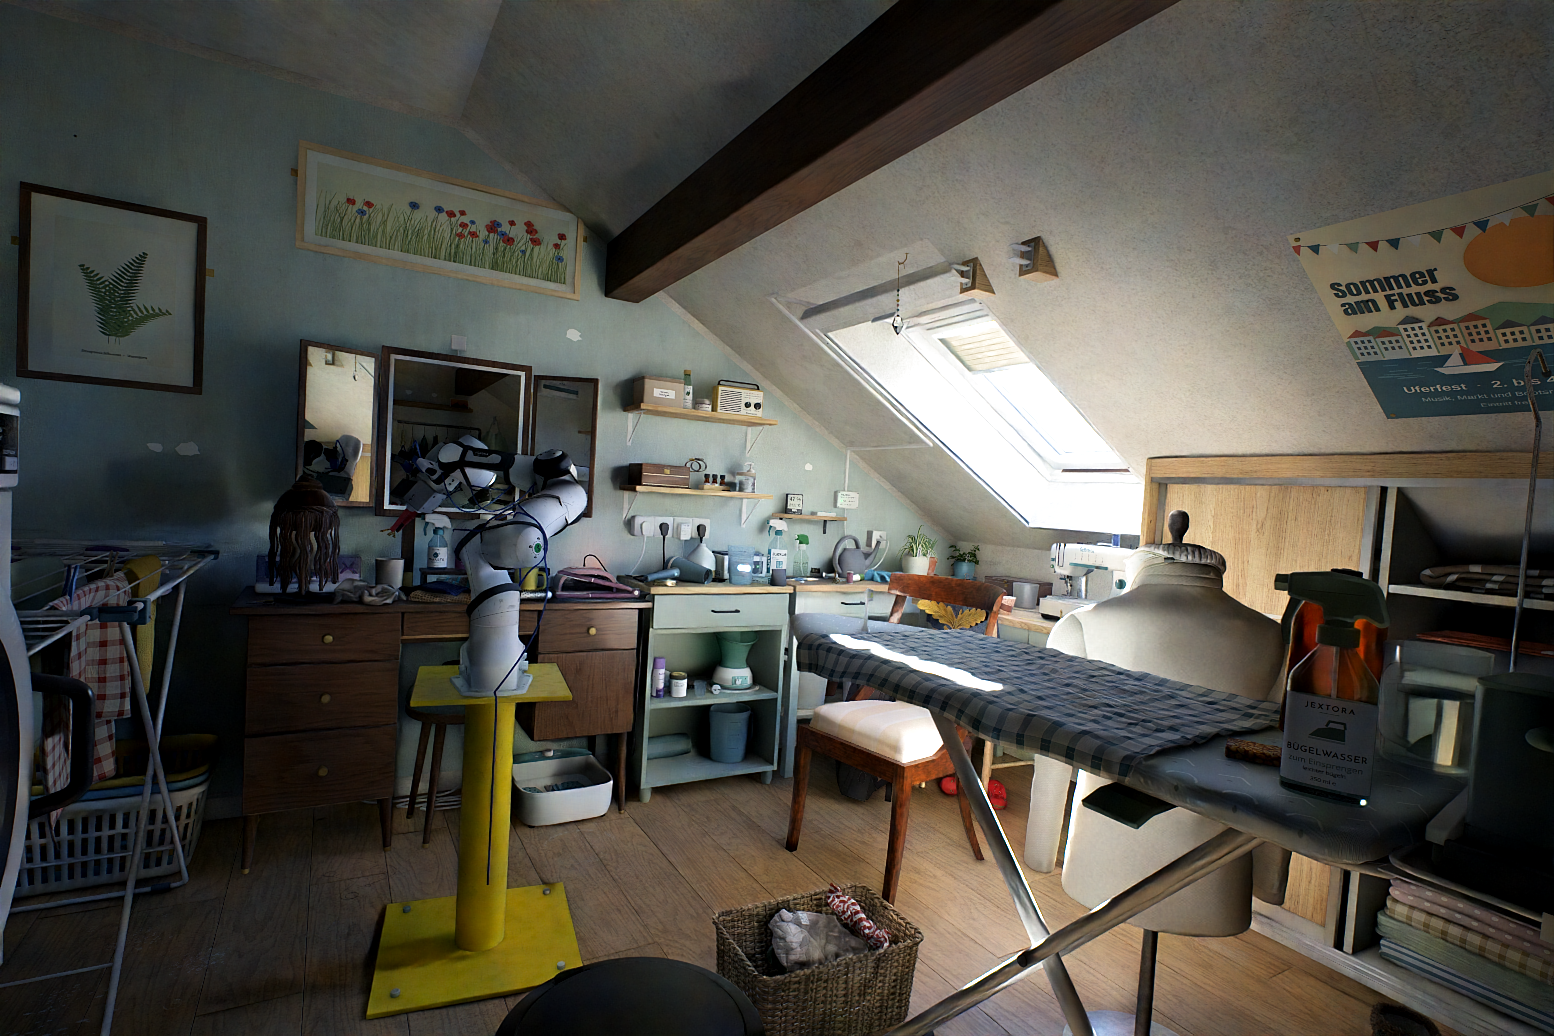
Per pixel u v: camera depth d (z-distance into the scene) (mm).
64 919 1872
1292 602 756
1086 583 3017
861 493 3648
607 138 2320
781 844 2527
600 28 1907
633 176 2435
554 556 2939
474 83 2420
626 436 3049
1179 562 1521
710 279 2790
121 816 2014
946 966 1905
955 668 1210
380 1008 1609
